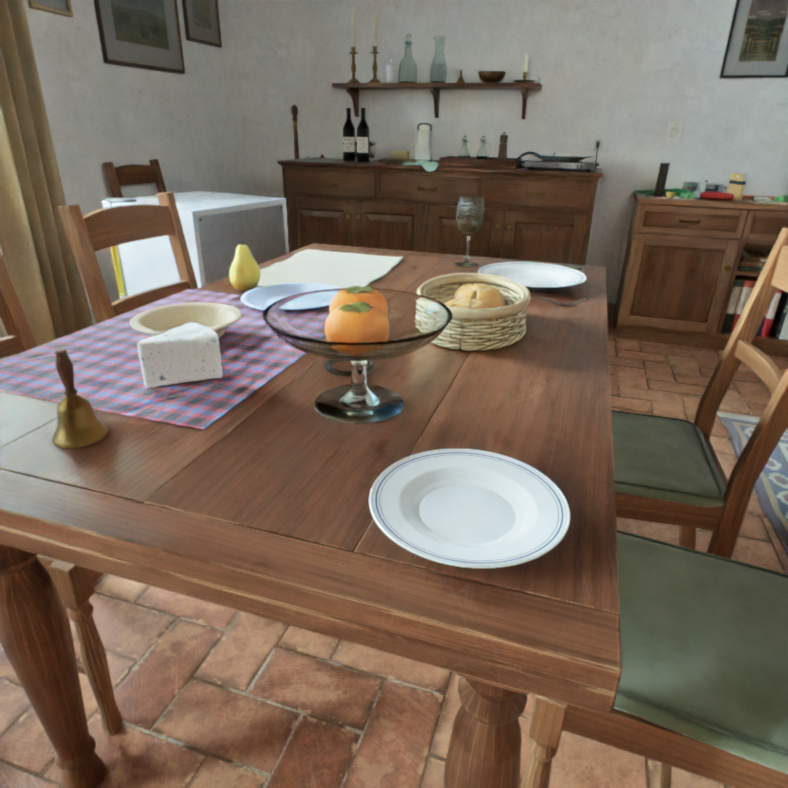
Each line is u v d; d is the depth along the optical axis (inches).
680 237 120.88
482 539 20.58
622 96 128.35
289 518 21.77
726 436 91.90
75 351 37.06
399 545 20.48
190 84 136.05
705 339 128.86
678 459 50.37
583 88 130.04
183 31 131.33
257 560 19.64
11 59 83.57
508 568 19.51
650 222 121.62
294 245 146.53
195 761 43.48
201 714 46.94
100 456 25.56
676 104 125.87
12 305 49.31
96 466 24.81
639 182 133.88
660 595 35.59
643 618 33.85
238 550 20.08
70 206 53.84
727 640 32.41
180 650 52.60
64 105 105.04
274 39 146.52
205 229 76.42
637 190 128.60
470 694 24.83
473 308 39.34
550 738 30.78
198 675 50.24
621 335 134.16
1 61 81.31
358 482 24.07
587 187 120.65
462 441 27.39
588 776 42.99
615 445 52.49
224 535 20.80
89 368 34.55
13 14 83.72
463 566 18.47
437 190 130.31
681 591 35.90
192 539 20.57
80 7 105.29
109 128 115.42
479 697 24.53
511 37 130.48
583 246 125.36
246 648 52.94
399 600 18.09
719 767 28.15
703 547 67.09
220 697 48.36
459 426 28.77
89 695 48.29
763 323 124.60
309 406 30.52
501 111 136.97
